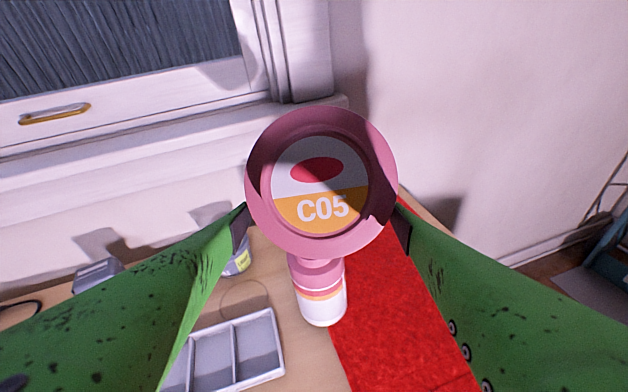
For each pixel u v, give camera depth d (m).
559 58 0.729
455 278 0.085
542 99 0.795
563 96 0.815
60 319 0.064
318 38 0.506
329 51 0.524
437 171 0.829
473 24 0.602
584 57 0.754
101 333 0.061
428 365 0.381
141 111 0.554
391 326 0.429
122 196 0.577
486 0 0.581
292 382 0.388
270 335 0.440
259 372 0.400
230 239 0.124
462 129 0.765
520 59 0.692
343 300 0.425
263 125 0.538
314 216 0.130
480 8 0.587
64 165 0.471
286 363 0.409
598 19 0.697
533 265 1.342
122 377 0.057
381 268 0.514
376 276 0.502
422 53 0.603
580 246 1.393
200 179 0.609
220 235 0.115
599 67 0.793
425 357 0.389
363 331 0.428
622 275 1.173
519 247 1.293
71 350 0.056
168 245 0.681
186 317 0.084
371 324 0.435
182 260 0.091
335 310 0.418
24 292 0.632
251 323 0.460
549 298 0.070
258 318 0.463
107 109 0.534
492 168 0.902
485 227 1.097
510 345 0.061
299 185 0.129
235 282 0.534
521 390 0.055
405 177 0.802
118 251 0.647
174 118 0.578
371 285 0.489
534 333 0.060
